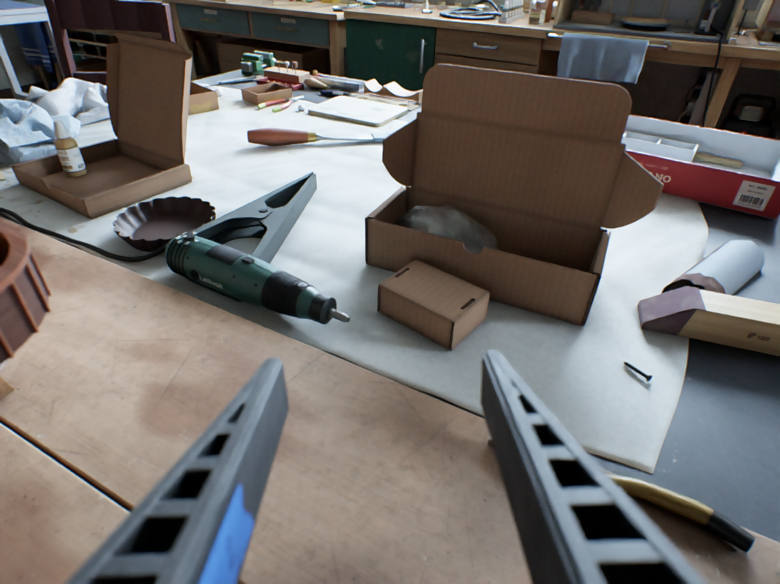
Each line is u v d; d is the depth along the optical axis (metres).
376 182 0.793
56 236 0.618
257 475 0.115
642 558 0.076
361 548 0.295
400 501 0.320
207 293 0.534
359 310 0.516
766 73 2.119
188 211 0.673
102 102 1.018
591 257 0.563
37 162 0.757
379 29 2.222
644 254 0.626
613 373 0.449
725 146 0.891
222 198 0.728
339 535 0.301
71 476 0.329
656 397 0.426
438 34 2.106
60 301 0.484
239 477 0.102
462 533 0.304
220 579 0.089
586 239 0.556
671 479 0.361
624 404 0.419
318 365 0.420
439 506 0.318
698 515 0.307
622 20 1.858
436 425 0.371
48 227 0.644
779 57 1.610
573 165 0.527
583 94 0.491
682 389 0.435
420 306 0.466
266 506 0.315
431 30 2.114
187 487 0.100
